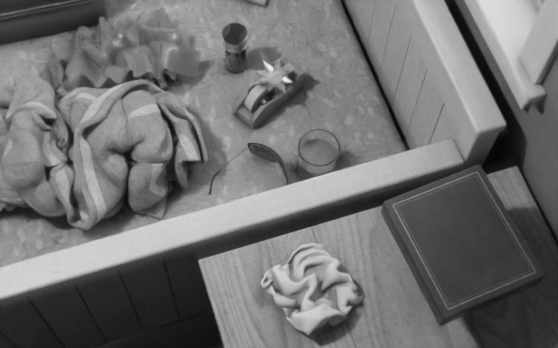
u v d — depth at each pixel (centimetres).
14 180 153.3
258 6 188.2
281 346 131.3
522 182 144.9
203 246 146.2
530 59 131.0
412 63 162.7
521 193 144.0
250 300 134.4
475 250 125.1
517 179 145.2
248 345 131.3
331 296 134.2
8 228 163.5
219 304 134.0
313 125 175.3
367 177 144.5
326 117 176.2
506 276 123.4
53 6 175.6
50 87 165.2
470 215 127.5
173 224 139.8
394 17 165.3
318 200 142.4
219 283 135.5
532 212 142.5
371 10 177.5
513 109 144.2
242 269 136.7
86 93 164.3
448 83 143.3
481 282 122.9
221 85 179.0
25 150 152.2
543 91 131.8
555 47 123.4
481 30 144.9
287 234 139.6
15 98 163.9
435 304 122.0
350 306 132.2
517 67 133.6
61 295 144.9
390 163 145.8
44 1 173.4
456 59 143.3
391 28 168.7
